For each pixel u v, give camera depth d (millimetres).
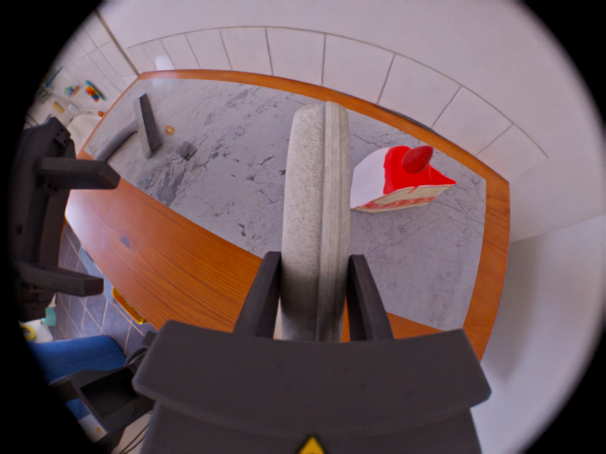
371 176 193
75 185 58
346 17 158
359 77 238
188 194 230
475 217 230
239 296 203
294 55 236
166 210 226
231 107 269
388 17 138
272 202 229
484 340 187
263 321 67
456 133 242
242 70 293
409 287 207
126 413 157
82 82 387
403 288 206
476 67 139
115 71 323
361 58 205
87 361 505
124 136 246
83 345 569
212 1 152
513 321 295
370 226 224
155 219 222
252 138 252
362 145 252
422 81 197
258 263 212
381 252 216
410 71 192
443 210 231
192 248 214
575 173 129
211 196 230
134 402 195
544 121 124
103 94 486
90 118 751
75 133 841
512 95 135
